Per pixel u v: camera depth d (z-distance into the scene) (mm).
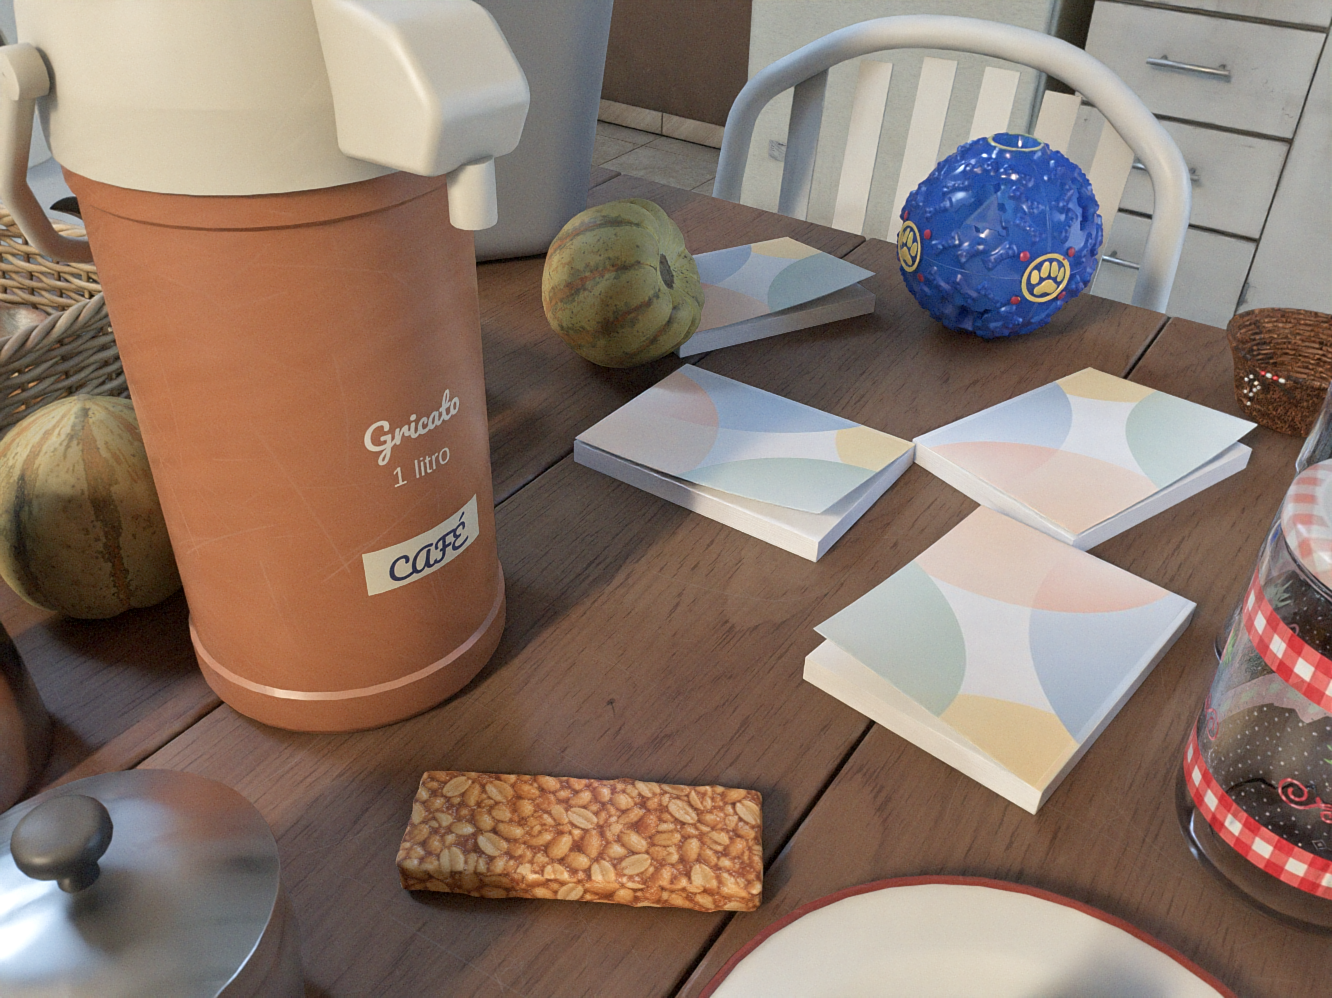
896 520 564
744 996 345
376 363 364
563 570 528
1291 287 2119
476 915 381
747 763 437
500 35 304
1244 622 362
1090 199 677
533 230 771
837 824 415
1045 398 637
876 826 414
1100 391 641
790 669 478
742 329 704
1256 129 2032
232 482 377
